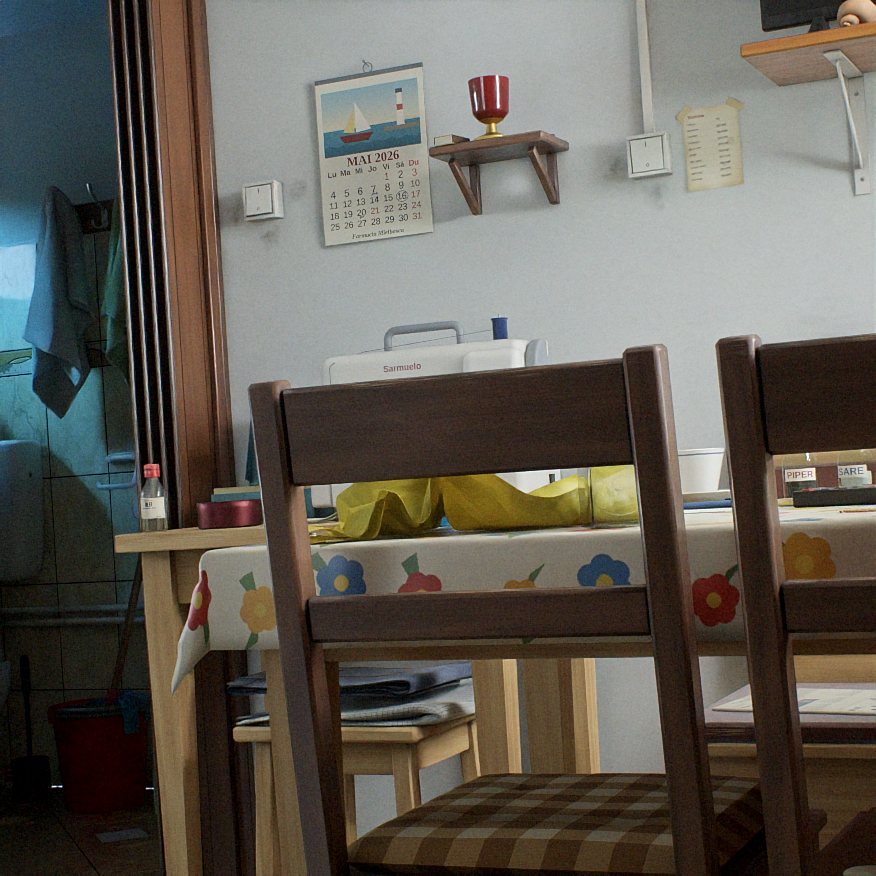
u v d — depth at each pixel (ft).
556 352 9.095
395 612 4.671
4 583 15.884
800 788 4.263
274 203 9.716
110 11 9.724
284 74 9.794
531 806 5.198
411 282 9.460
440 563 4.872
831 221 8.464
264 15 9.847
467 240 9.312
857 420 4.074
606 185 8.966
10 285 15.819
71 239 15.187
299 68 9.752
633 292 8.908
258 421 4.740
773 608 4.200
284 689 4.833
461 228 9.326
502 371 4.460
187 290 9.728
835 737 7.018
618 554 4.643
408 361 8.700
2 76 15.858
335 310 9.667
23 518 15.308
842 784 7.086
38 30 15.675
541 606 4.495
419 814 5.202
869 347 4.039
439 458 4.558
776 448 4.168
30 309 15.046
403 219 9.451
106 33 15.352
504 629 4.546
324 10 9.678
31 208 15.730
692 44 8.759
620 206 8.934
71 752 14.191
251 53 9.887
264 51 9.850
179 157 9.746
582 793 5.358
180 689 8.528
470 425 4.509
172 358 9.571
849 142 8.423
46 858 12.501
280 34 9.803
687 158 8.772
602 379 4.345
